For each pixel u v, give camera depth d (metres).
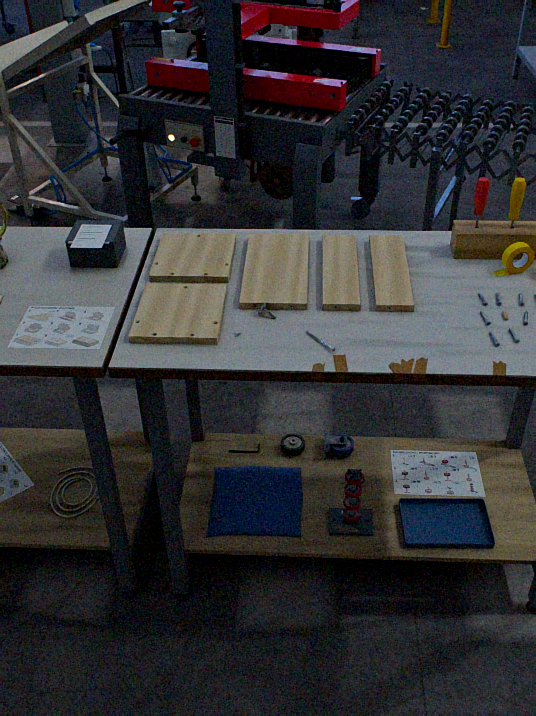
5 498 2.237
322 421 2.739
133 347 1.639
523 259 1.844
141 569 2.251
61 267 1.905
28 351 1.635
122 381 2.935
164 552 2.297
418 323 1.690
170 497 1.898
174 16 2.961
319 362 1.587
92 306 1.766
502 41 6.316
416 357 1.595
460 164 2.870
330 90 2.915
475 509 2.172
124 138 3.196
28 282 1.852
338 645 2.047
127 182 3.325
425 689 1.946
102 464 1.839
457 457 2.336
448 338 1.645
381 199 4.102
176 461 2.595
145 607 2.149
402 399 2.825
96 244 1.839
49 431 2.460
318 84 2.921
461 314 1.714
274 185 3.530
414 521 2.142
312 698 1.933
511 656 2.013
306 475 2.289
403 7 7.224
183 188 4.250
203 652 2.038
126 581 2.121
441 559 2.051
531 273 1.844
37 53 3.289
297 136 2.918
